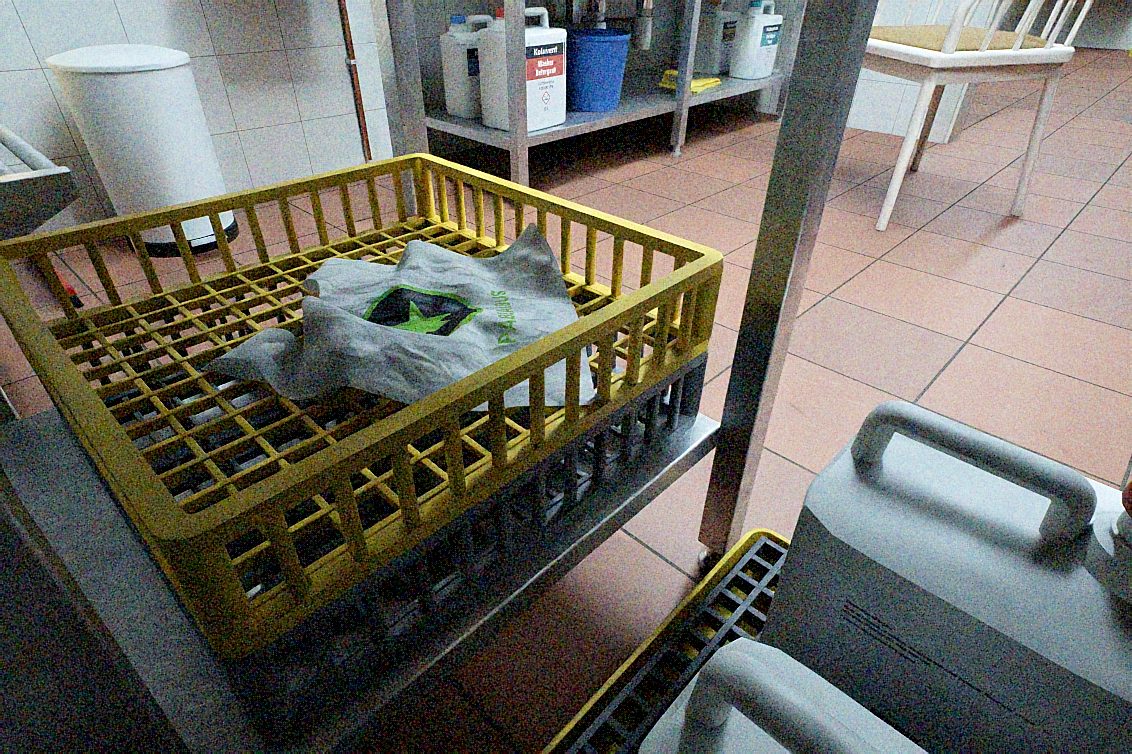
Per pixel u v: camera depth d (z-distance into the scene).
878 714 0.457
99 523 0.573
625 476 0.625
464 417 0.706
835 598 0.441
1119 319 1.397
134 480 0.336
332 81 2.018
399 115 0.878
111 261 1.581
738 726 0.344
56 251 1.625
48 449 0.655
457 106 2.058
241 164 1.922
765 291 0.585
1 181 0.767
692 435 0.685
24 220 0.795
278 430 0.510
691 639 0.653
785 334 0.614
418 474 0.609
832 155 0.519
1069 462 1.005
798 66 0.486
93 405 0.390
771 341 0.603
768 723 0.302
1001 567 0.392
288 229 0.773
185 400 0.726
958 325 1.368
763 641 0.534
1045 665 0.354
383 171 0.830
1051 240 1.773
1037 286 1.530
